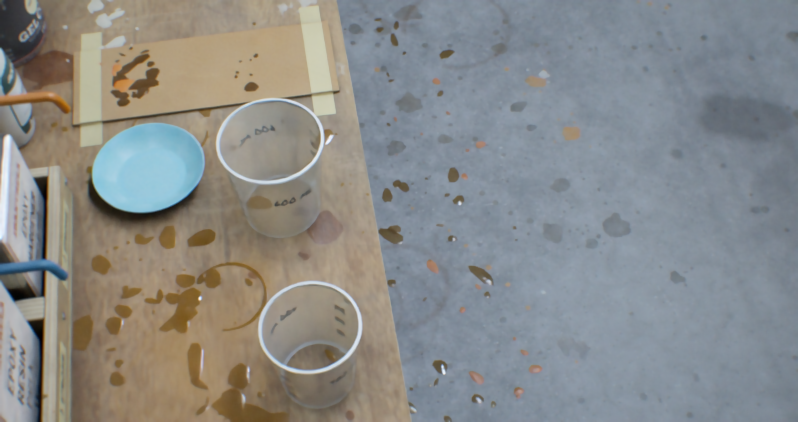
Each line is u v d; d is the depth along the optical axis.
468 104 2.367
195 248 1.114
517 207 2.214
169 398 1.021
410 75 2.415
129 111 1.211
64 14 1.302
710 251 2.150
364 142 2.311
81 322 1.066
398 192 2.238
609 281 2.114
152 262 1.105
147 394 1.023
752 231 2.176
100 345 1.053
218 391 1.024
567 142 2.306
